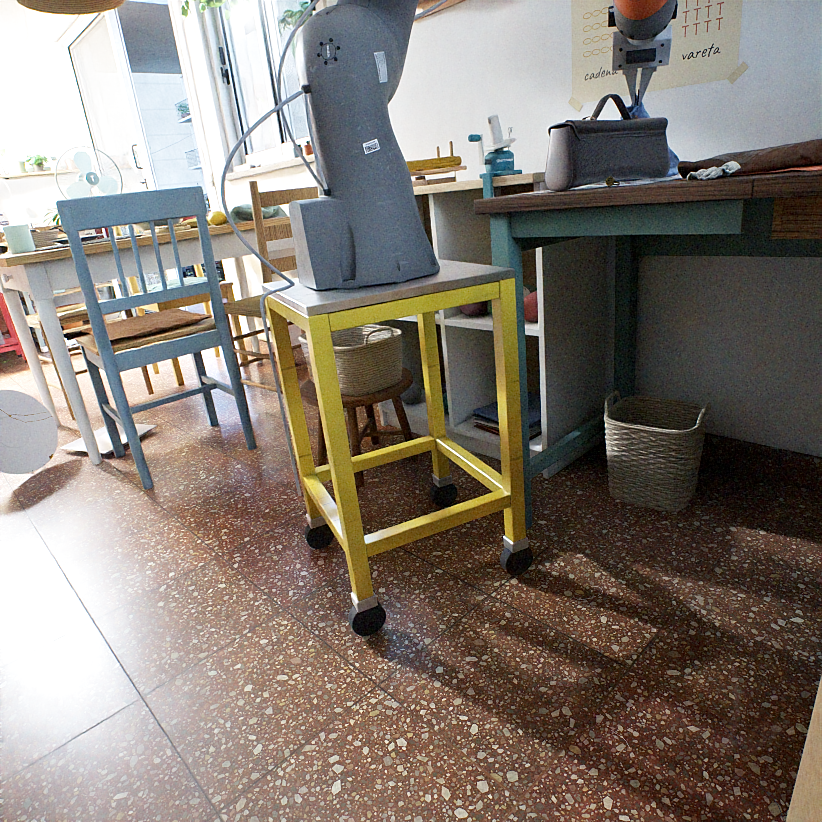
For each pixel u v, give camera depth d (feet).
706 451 5.101
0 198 13.857
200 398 8.704
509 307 3.308
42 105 14.058
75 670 3.572
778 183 2.444
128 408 5.694
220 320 6.116
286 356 3.988
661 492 4.471
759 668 3.023
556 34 4.882
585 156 3.312
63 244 6.470
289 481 5.755
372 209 3.146
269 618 3.859
